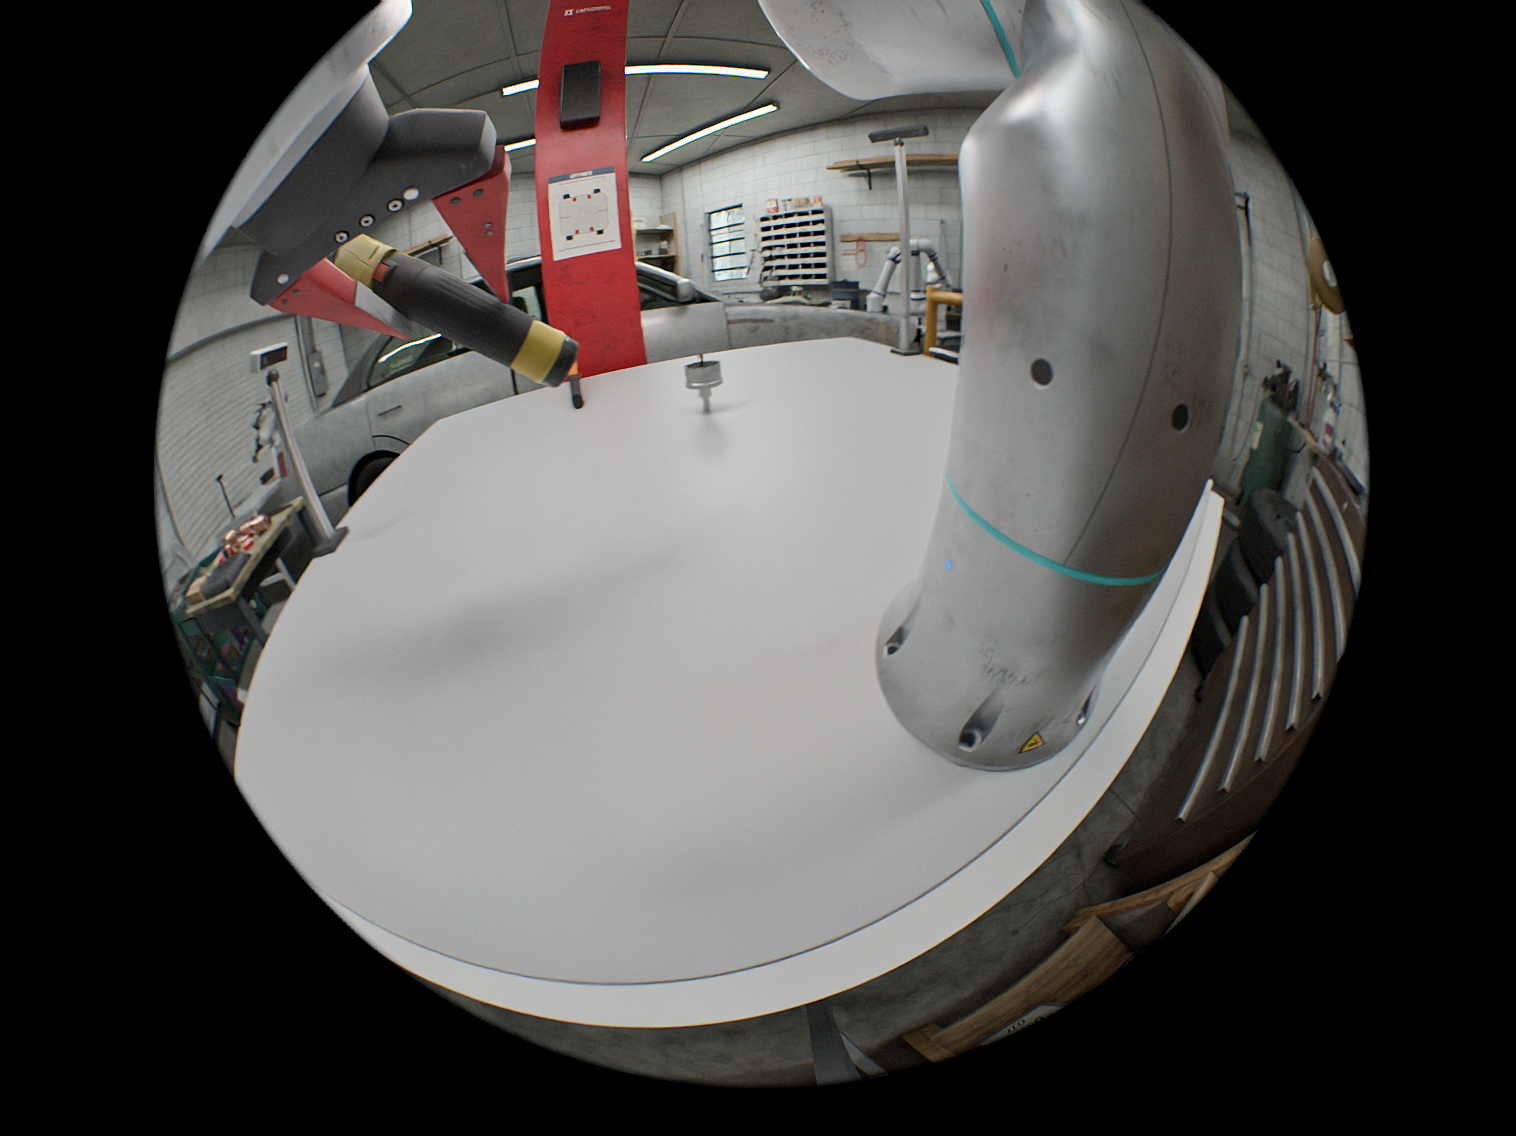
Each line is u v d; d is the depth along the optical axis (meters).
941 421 0.530
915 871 0.094
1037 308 0.081
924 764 0.143
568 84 0.570
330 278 0.075
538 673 0.200
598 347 1.048
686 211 5.346
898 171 0.731
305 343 1.938
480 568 0.292
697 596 0.265
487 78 1.161
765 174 4.283
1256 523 0.467
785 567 0.287
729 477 0.418
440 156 0.058
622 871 0.099
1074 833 0.428
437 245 3.022
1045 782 0.112
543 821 0.115
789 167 4.044
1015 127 0.058
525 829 0.108
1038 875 0.369
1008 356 0.097
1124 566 0.082
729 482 0.408
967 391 0.125
